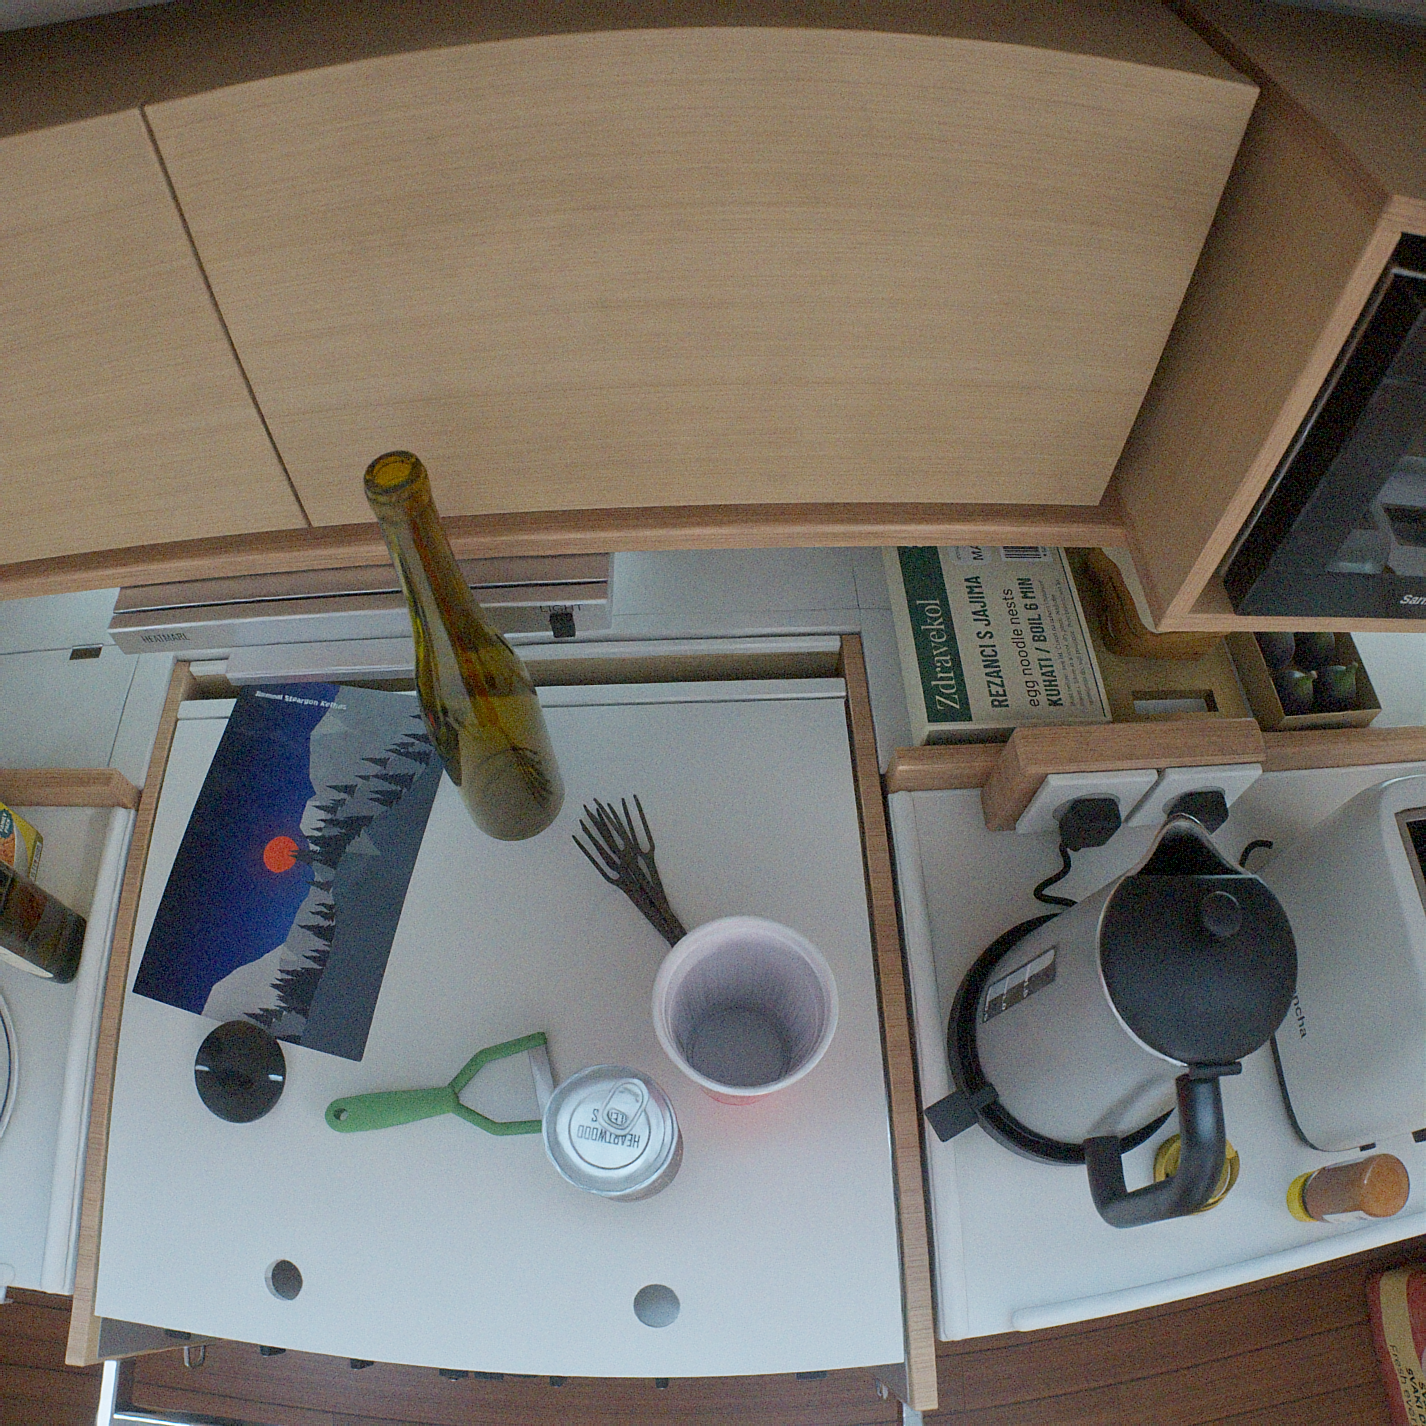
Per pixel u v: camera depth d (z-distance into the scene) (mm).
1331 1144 550
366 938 666
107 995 632
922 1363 522
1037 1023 513
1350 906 530
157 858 692
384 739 750
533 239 420
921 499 592
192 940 659
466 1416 1182
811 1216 575
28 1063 597
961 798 728
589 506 587
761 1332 535
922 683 721
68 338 425
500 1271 552
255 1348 1208
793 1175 589
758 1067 623
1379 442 402
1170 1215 423
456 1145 594
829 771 740
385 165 374
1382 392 373
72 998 628
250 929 666
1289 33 394
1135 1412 1172
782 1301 546
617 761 743
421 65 332
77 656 784
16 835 652
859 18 348
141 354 445
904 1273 559
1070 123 365
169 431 498
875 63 345
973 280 448
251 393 487
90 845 695
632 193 402
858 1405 1205
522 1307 540
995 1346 1247
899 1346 528
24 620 808
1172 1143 571
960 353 491
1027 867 699
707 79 352
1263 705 744
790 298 459
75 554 593
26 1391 1133
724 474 569
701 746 750
